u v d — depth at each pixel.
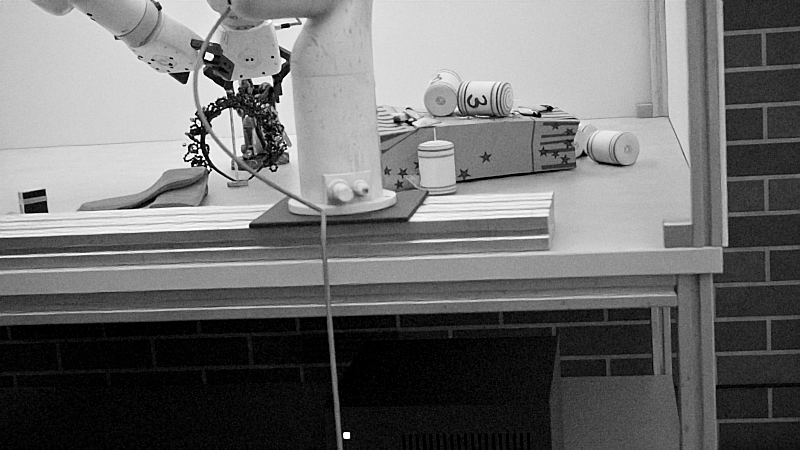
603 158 2.027
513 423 1.887
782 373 2.815
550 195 1.554
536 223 1.439
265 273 1.486
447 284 1.466
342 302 1.496
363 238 1.480
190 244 1.513
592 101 2.650
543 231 1.447
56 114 2.830
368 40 1.493
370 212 1.489
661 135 2.332
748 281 2.787
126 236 1.516
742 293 2.793
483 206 1.512
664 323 2.665
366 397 1.955
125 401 2.761
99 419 2.654
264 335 2.954
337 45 1.468
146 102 2.794
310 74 1.477
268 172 2.213
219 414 2.633
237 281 1.493
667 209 1.635
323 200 1.502
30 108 2.837
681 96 2.097
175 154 2.554
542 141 1.973
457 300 1.469
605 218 1.605
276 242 1.497
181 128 2.793
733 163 2.744
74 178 2.309
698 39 1.371
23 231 1.562
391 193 1.548
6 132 2.856
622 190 1.794
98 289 1.521
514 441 1.891
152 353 2.998
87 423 2.635
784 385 2.817
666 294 1.431
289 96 2.744
